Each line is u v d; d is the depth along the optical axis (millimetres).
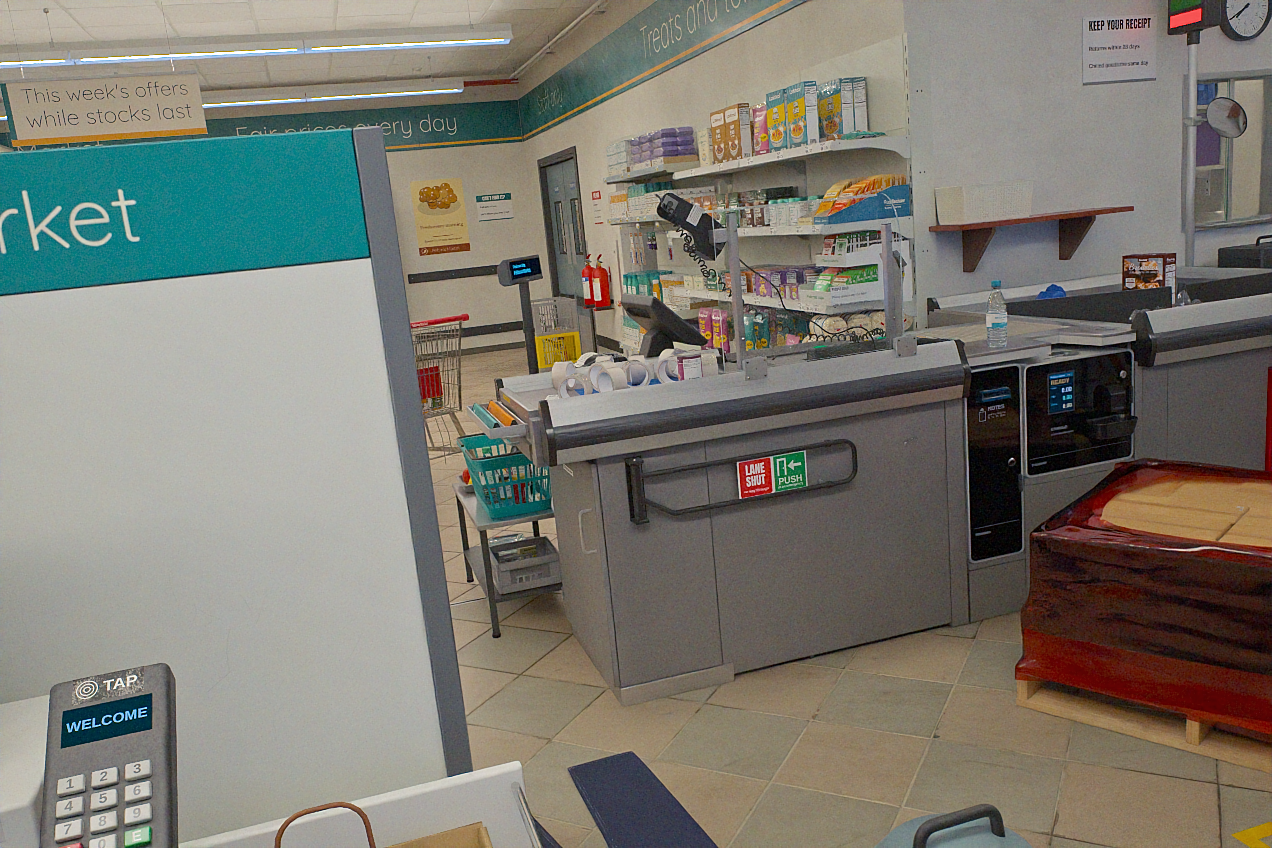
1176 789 2385
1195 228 4965
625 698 3047
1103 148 4765
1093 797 2386
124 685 772
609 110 8558
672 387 2906
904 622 3307
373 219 1035
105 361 989
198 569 1047
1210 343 3421
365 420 1072
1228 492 2949
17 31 7364
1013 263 4724
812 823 2393
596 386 3219
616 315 9301
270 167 1002
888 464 3189
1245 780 2393
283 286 1026
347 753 1127
